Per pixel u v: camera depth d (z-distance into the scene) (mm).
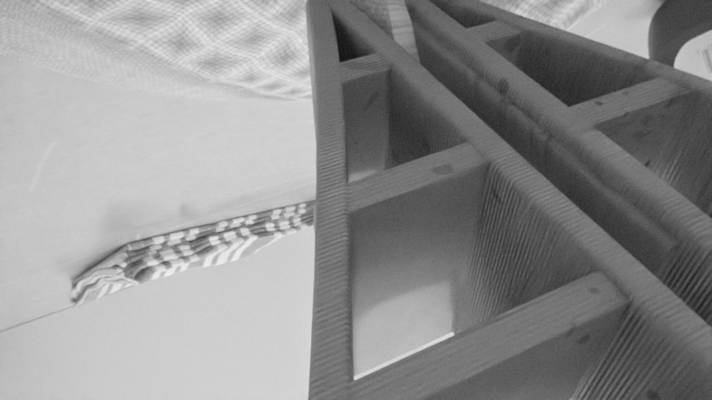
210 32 83
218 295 908
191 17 80
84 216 351
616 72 56
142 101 210
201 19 80
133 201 357
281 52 93
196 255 537
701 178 58
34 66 158
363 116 57
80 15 73
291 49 93
